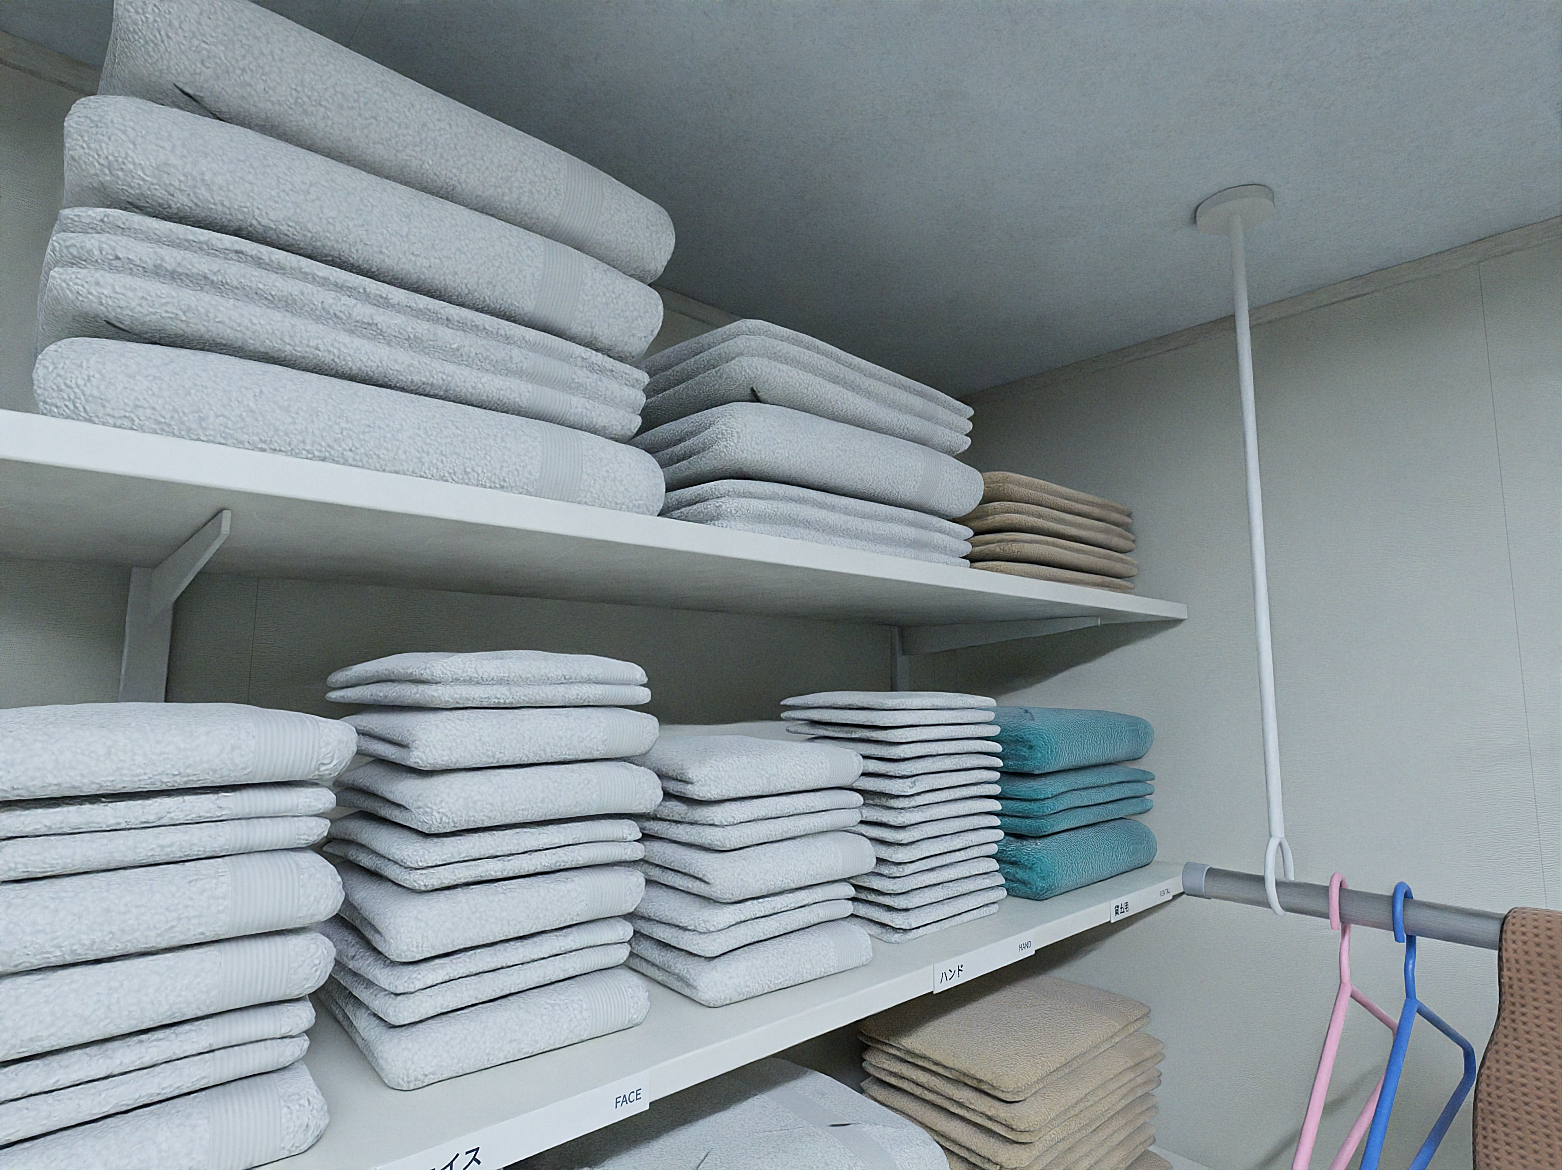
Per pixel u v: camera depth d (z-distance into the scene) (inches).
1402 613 35.85
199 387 15.55
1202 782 41.27
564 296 21.25
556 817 20.43
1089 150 29.10
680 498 25.88
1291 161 29.65
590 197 21.80
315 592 28.42
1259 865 39.07
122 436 13.61
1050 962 46.36
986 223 33.75
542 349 21.10
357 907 20.07
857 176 30.66
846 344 45.86
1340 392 38.32
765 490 25.64
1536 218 33.18
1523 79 25.59
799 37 24.08
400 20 23.54
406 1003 17.98
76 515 16.96
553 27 23.76
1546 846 31.85
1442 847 34.15
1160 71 25.34
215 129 16.30
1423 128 27.87
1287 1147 37.24
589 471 20.60
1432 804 34.52
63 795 13.88
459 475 18.67
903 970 25.71
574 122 27.79
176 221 16.53
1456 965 33.50
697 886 23.46
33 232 24.27
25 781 13.30
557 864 20.57
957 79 25.72
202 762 14.93
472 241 19.50
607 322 22.19
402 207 18.49
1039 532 36.73
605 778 21.13
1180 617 41.44
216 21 16.08
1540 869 31.92
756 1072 32.04
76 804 14.36
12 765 13.21
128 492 14.86
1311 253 35.95
